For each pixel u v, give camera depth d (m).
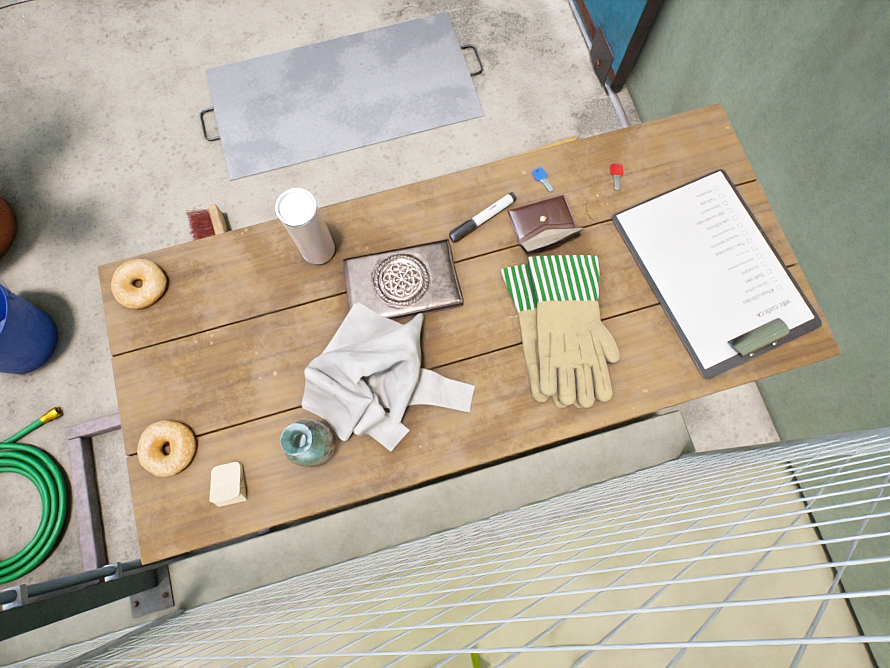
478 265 0.960
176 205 1.889
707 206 0.982
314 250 0.900
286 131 1.950
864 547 1.468
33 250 1.848
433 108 1.976
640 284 0.951
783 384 1.609
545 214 0.975
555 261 0.934
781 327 0.915
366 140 1.947
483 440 0.886
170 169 1.922
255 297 0.945
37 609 0.980
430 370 0.914
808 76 1.232
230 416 0.895
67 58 2.035
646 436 1.481
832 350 0.922
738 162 1.010
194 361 0.918
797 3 1.207
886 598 1.440
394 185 1.908
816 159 1.274
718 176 0.997
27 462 1.646
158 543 0.847
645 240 0.966
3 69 2.023
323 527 1.424
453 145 1.946
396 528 1.423
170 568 1.399
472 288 0.949
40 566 1.606
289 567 1.400
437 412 0.897
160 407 0.899
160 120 1.970
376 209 0.986
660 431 1.484
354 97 1.981
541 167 1.007
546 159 1.011
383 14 2.083
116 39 2.055
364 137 1.949
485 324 0.934
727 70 1.476
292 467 0.875
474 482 1.452
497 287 0.950
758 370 0.914
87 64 2.028
